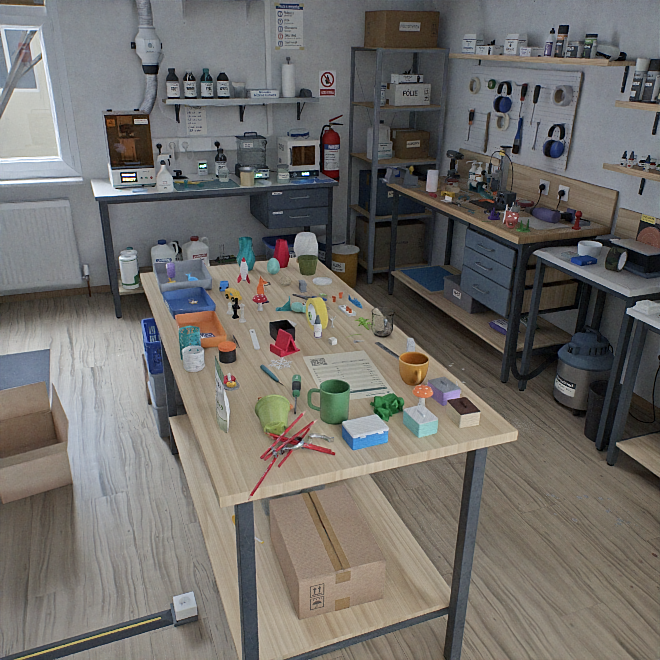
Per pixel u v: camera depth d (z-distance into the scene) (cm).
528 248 331.9
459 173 491.8
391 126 541.1
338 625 195.8
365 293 513.1
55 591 234.8
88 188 474.8
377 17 470.6
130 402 355.1
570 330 403.7
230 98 482.3
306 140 475.9
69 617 224.5
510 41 400.2
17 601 230.7
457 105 486.6
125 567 245.4
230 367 201.1
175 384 315.3
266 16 471.1
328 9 486.9
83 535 260.7
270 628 194.5
